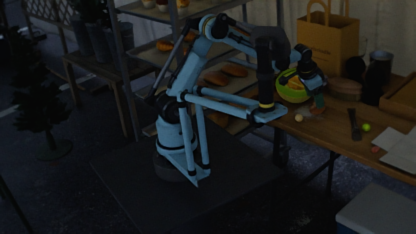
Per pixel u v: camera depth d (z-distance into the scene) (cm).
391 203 178.3
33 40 495.4
